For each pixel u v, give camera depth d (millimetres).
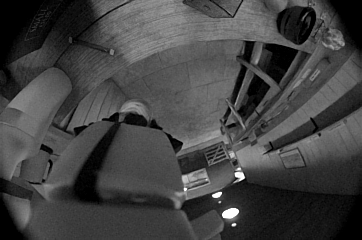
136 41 124
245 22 109
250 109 1831
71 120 270
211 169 4694
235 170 4746
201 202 2672
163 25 111
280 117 1050
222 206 1825
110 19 66
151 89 1107
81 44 70
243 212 1164
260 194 1443
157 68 880
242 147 2707
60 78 80
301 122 667
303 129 648
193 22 115
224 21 114
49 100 62
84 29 54
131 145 60
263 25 105
